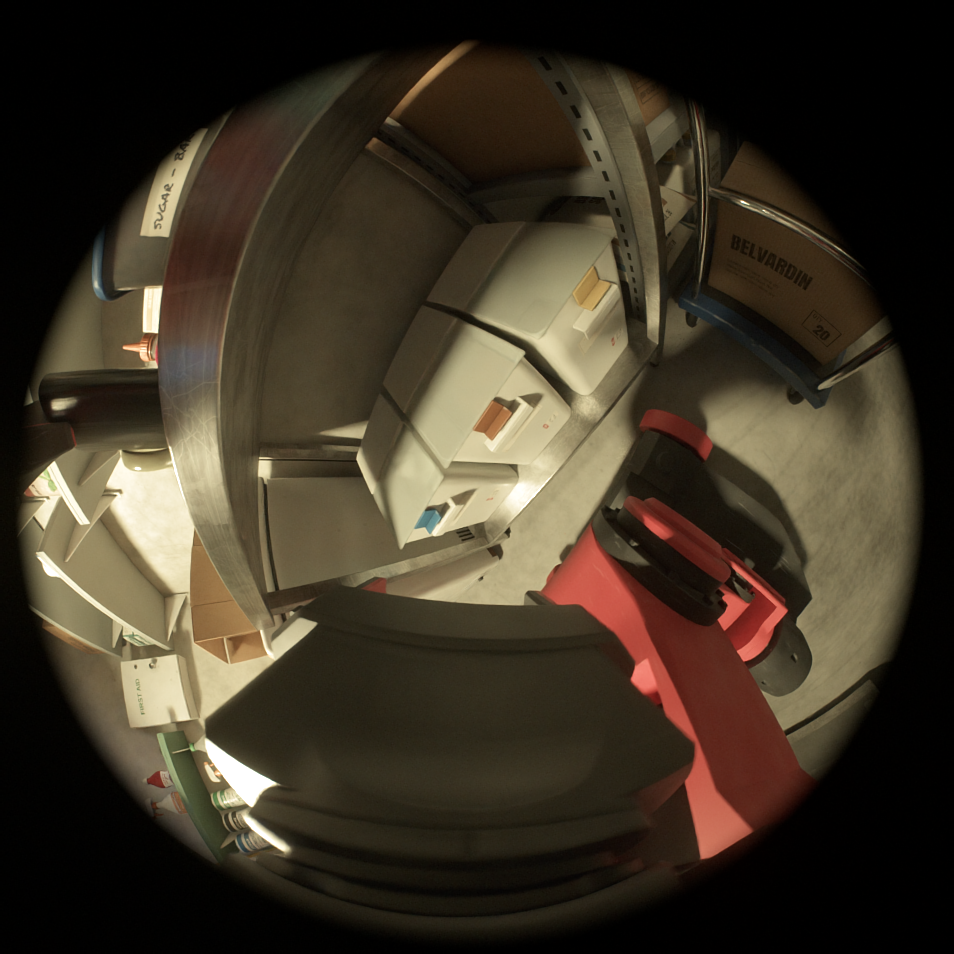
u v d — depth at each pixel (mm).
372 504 721
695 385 423
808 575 181
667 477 374
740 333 223
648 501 147
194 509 96
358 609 55
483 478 533
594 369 425
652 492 412
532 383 357
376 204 237
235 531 136
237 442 147
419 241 364
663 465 353
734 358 319
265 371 369
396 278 424
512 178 188
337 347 487
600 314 257
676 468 359
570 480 723
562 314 254
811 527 190
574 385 468
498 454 484
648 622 80
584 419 535
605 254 187
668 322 432
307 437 627
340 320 436
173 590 493
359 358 552
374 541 622
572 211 290
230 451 119
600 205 237
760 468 315
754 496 332
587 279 208
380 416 555
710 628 85
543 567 801
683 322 400
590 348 355
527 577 848
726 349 329
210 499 104
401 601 66
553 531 772
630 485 446
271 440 544
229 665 576
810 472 192
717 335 337
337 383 568
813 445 177
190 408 64
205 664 484
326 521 570
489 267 300
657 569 102
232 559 149
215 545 126
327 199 161
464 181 249
